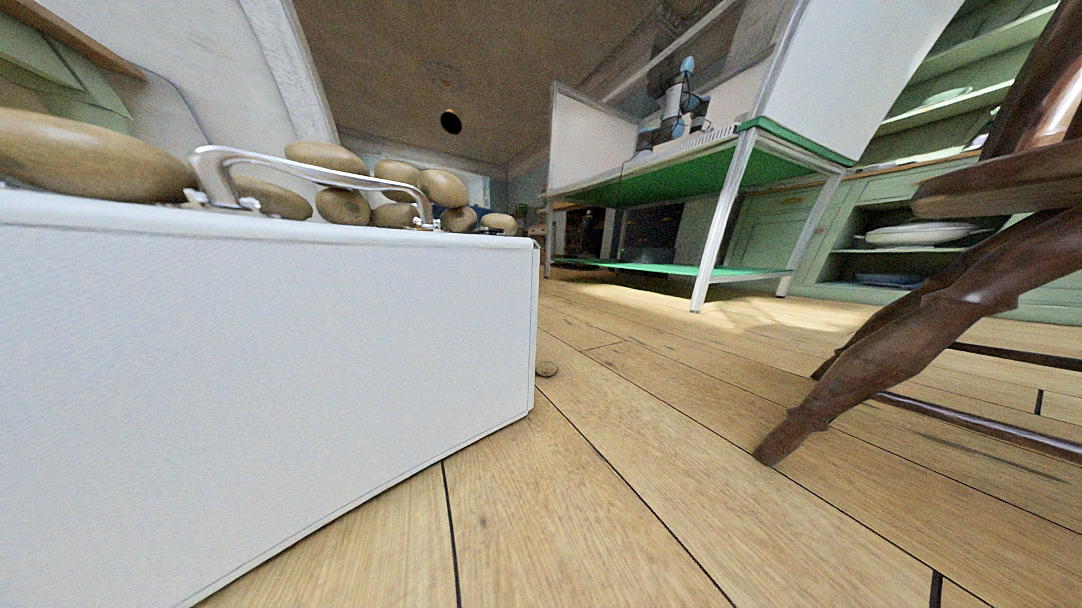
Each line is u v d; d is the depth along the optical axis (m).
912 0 1.054
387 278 0.227
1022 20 1.351
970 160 1.272
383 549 0.251
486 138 4.693
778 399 0.502
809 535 0.283
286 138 0.788
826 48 0.924
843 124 1.166
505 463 0.330
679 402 0.472
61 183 0.152
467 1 2.331
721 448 0.373
